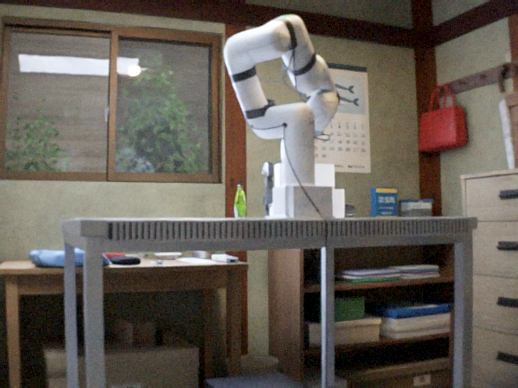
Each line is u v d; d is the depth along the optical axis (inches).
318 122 58.34
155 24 100.77
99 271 45.15
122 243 45.96
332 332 86.30
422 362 103.88
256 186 106.09
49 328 91.35
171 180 101.62
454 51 113.47
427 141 114.67
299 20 54.48
